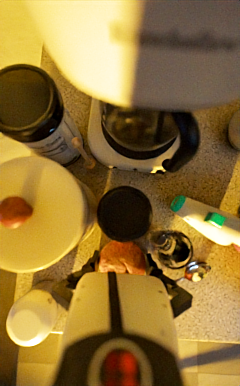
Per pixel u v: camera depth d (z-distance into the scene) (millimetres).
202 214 230
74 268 278
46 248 161
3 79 182
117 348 74
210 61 77
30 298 221
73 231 163
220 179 293
